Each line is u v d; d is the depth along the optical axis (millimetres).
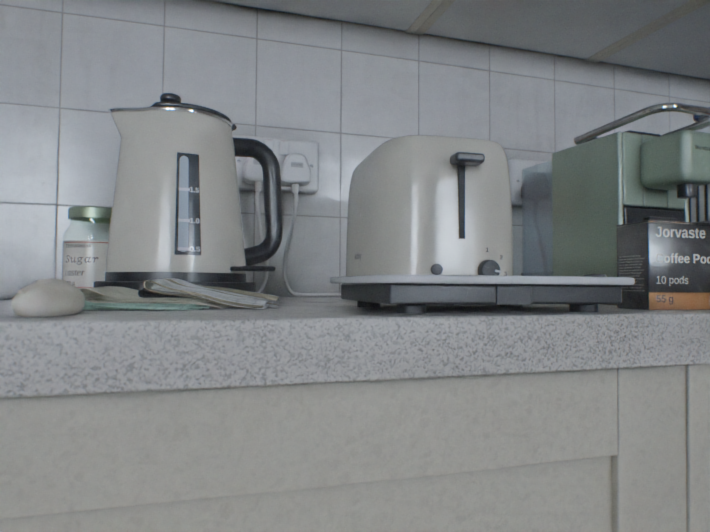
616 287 428
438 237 589
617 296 428
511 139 1062
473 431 386
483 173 607
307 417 351
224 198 605
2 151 804
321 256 944
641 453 429
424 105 1009
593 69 1126
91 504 312
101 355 296
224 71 903
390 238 601
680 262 484
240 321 318
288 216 929
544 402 403
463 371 360
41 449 305
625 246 506
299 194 935
